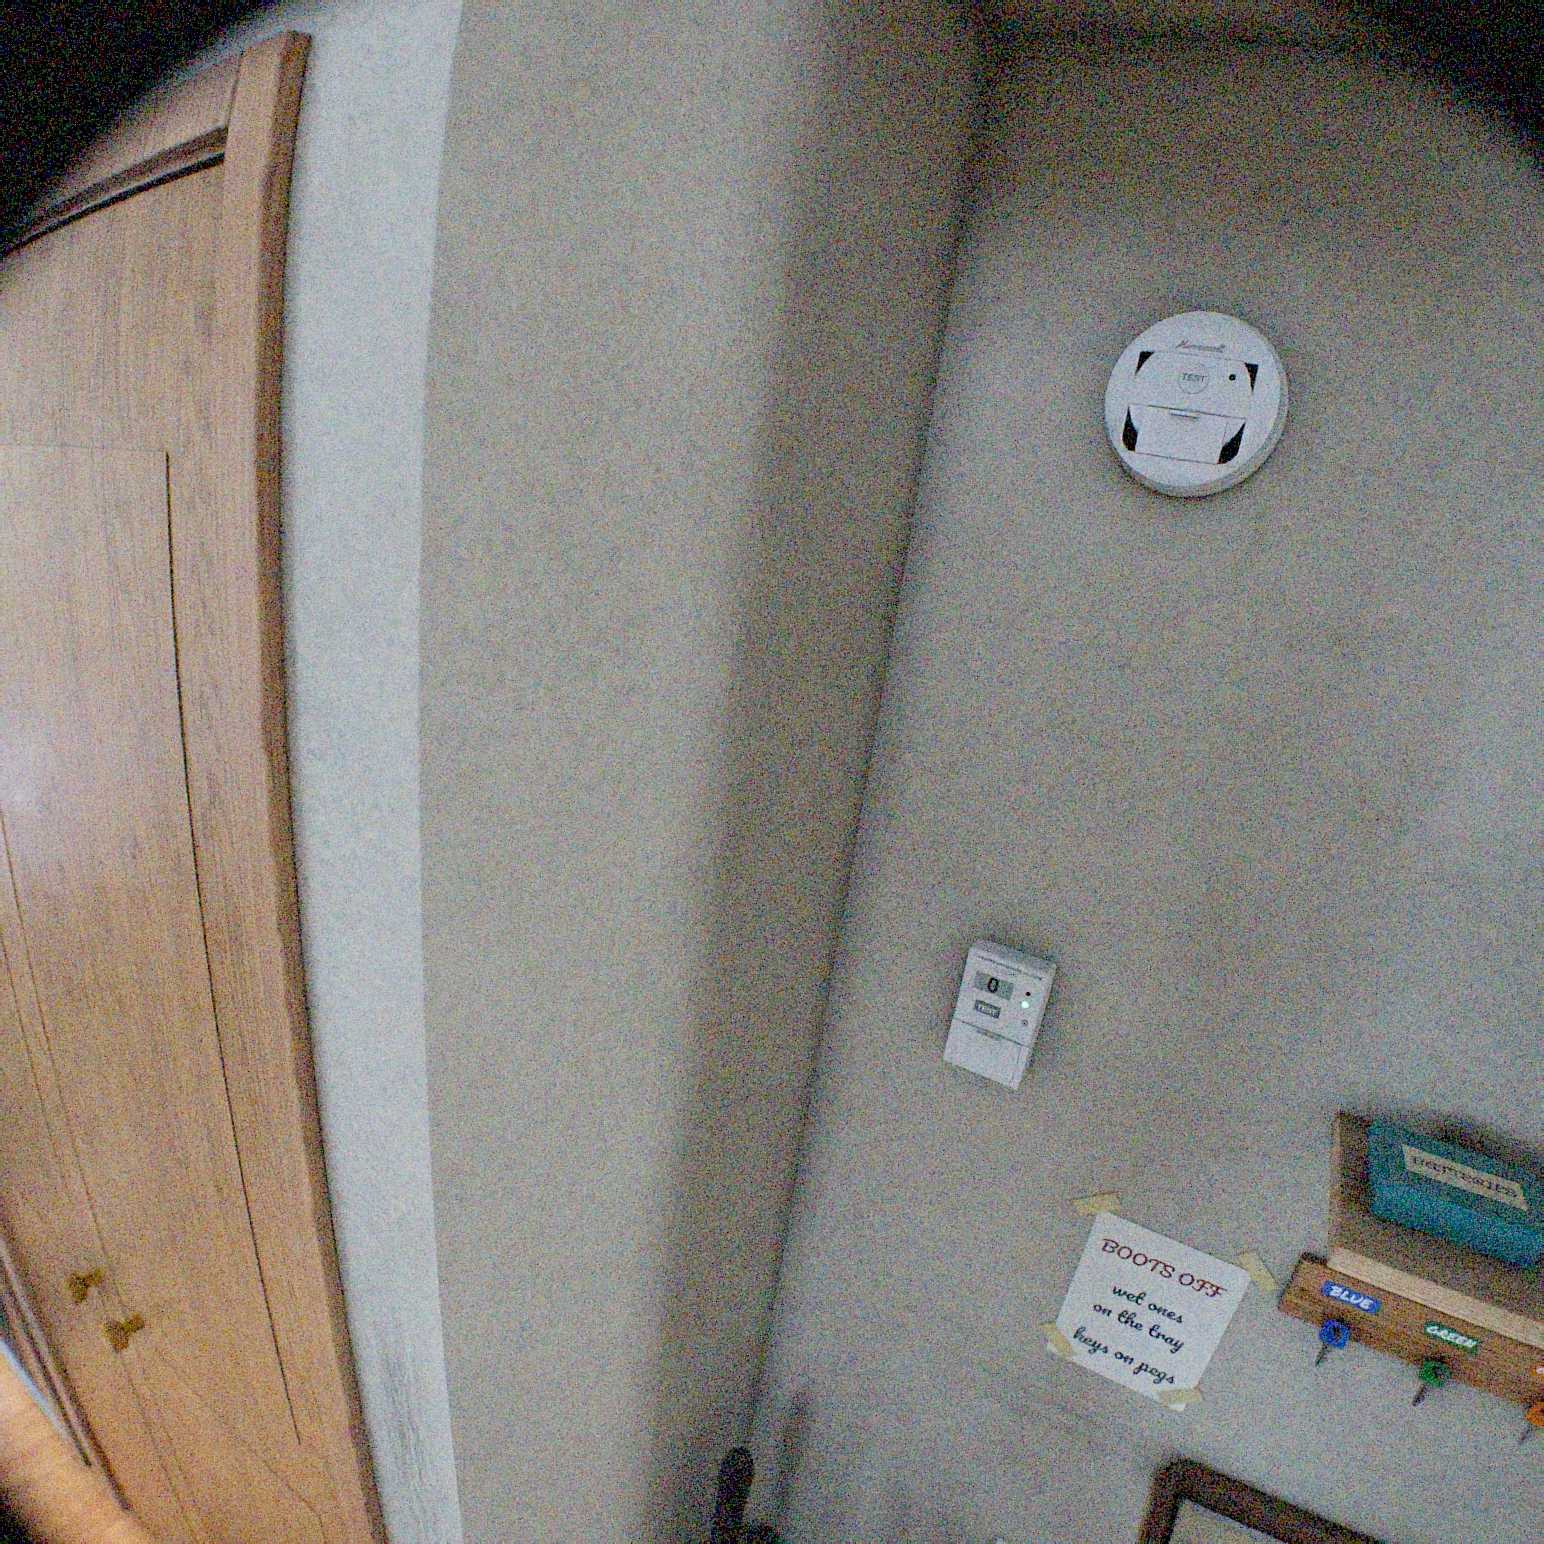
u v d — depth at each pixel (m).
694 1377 0.947
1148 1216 0.831
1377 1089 0.702
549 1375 0.669
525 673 0.438
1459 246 0.526
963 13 0.574
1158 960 0.764
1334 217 0.558
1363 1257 0.555
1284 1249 0.774
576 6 0.326
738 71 0.419
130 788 0.556
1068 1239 0.880
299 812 0.457
